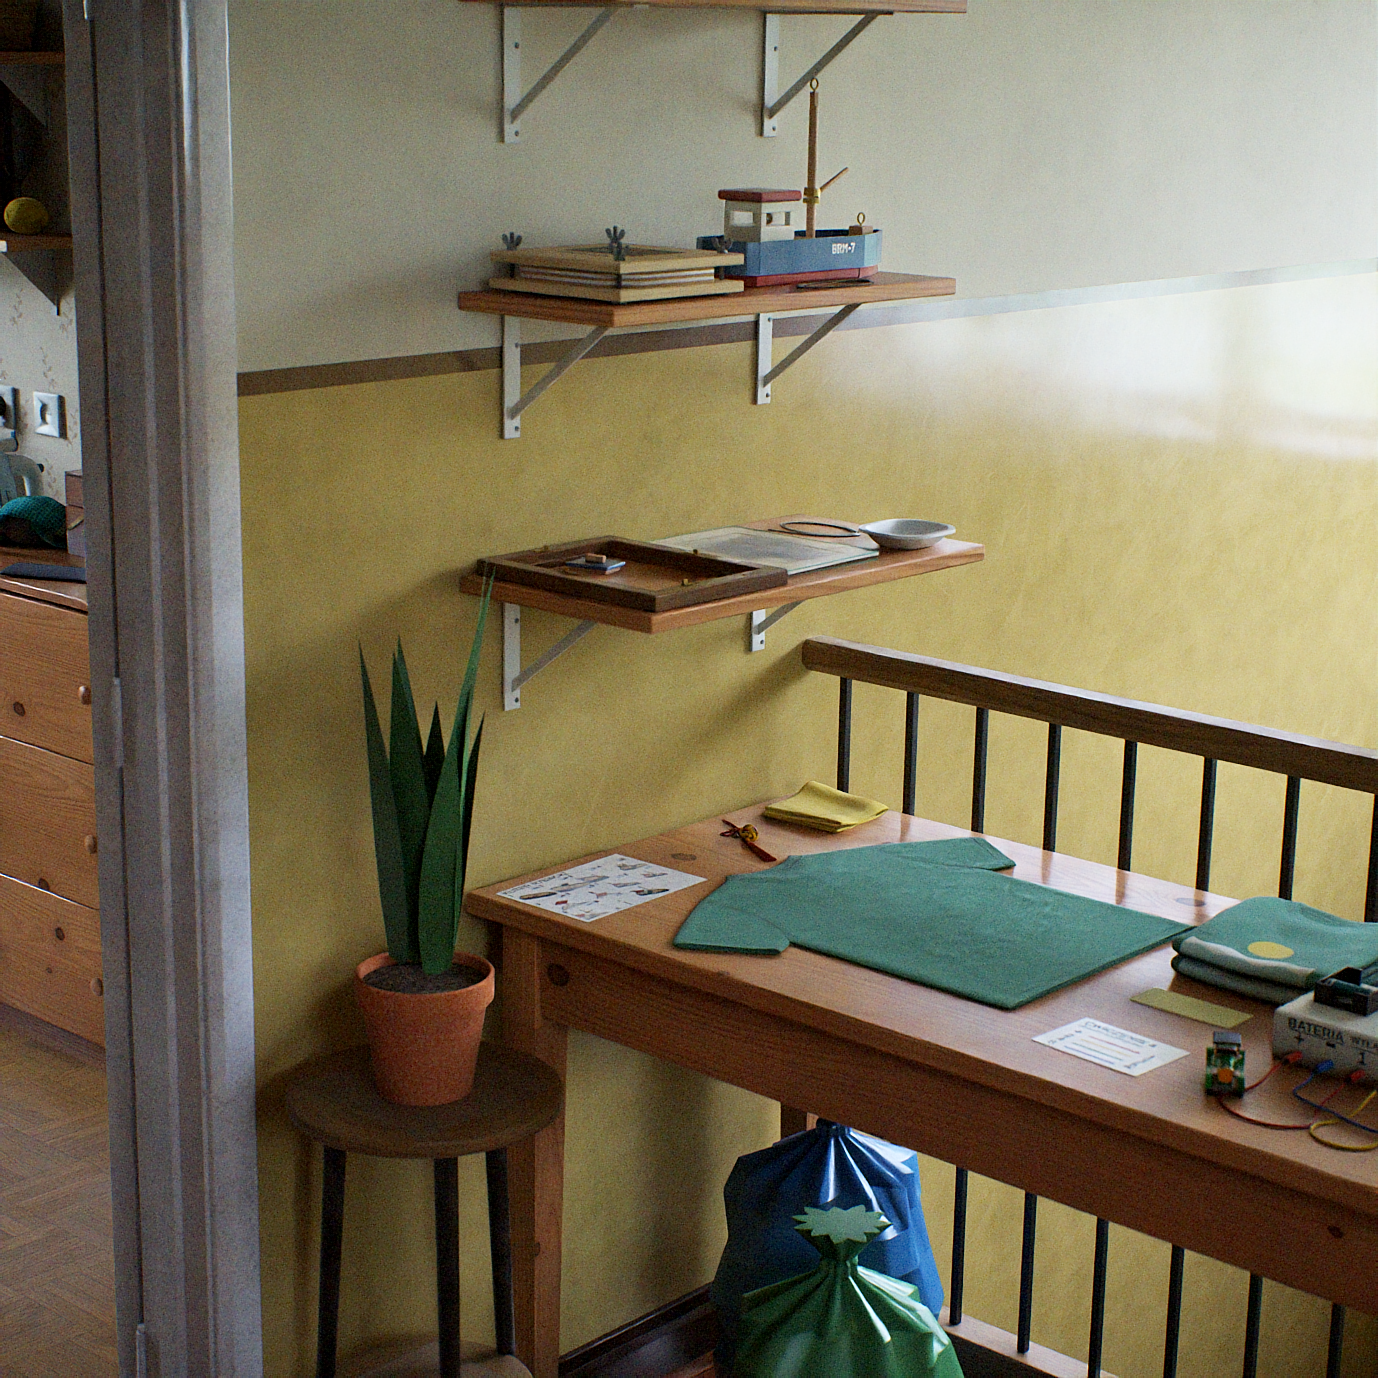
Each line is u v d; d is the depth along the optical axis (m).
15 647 4.351
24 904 4.467
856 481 3.500
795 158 3.293
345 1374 2.964
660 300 2.853
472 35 2.859
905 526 3.256
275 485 2.766
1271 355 4.247
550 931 2.970
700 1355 3.553
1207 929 2.846
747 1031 2.842
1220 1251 2.473
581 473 3.106
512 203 2.947
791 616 3.447
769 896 3.045
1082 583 3.951
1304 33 4.148
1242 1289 4.755
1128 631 4.072
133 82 2.598
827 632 3.510
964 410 3.652
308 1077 2.870
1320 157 4.252
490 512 3.007
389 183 2.809
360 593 2.881
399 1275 3.116
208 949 2.797
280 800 2.848
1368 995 2.565
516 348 2.985
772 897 3.042
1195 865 4.356
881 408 3.512
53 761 4.333
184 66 2.575
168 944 2.819
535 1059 2.931
